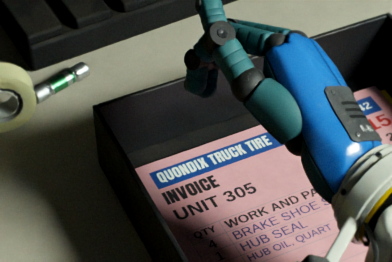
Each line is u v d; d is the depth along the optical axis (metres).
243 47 0.667
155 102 0.798
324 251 0.737
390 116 0.836
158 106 0.802
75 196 0.793
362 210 0.616
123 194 0.769
